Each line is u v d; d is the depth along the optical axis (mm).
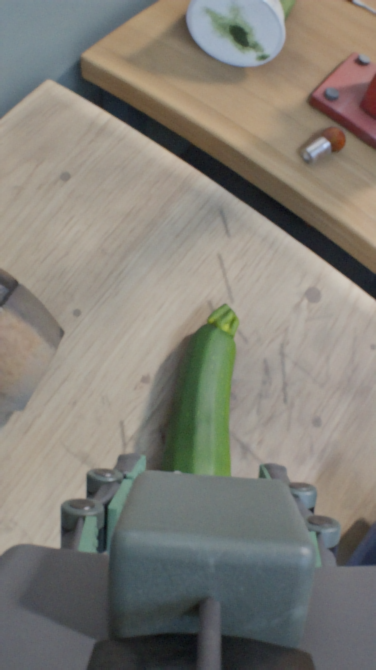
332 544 178
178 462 329
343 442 382
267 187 463
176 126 472
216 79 465
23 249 403
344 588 101
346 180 445
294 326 403
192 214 422
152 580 76
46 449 364
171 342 392
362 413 389
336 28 507
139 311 396
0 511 349
